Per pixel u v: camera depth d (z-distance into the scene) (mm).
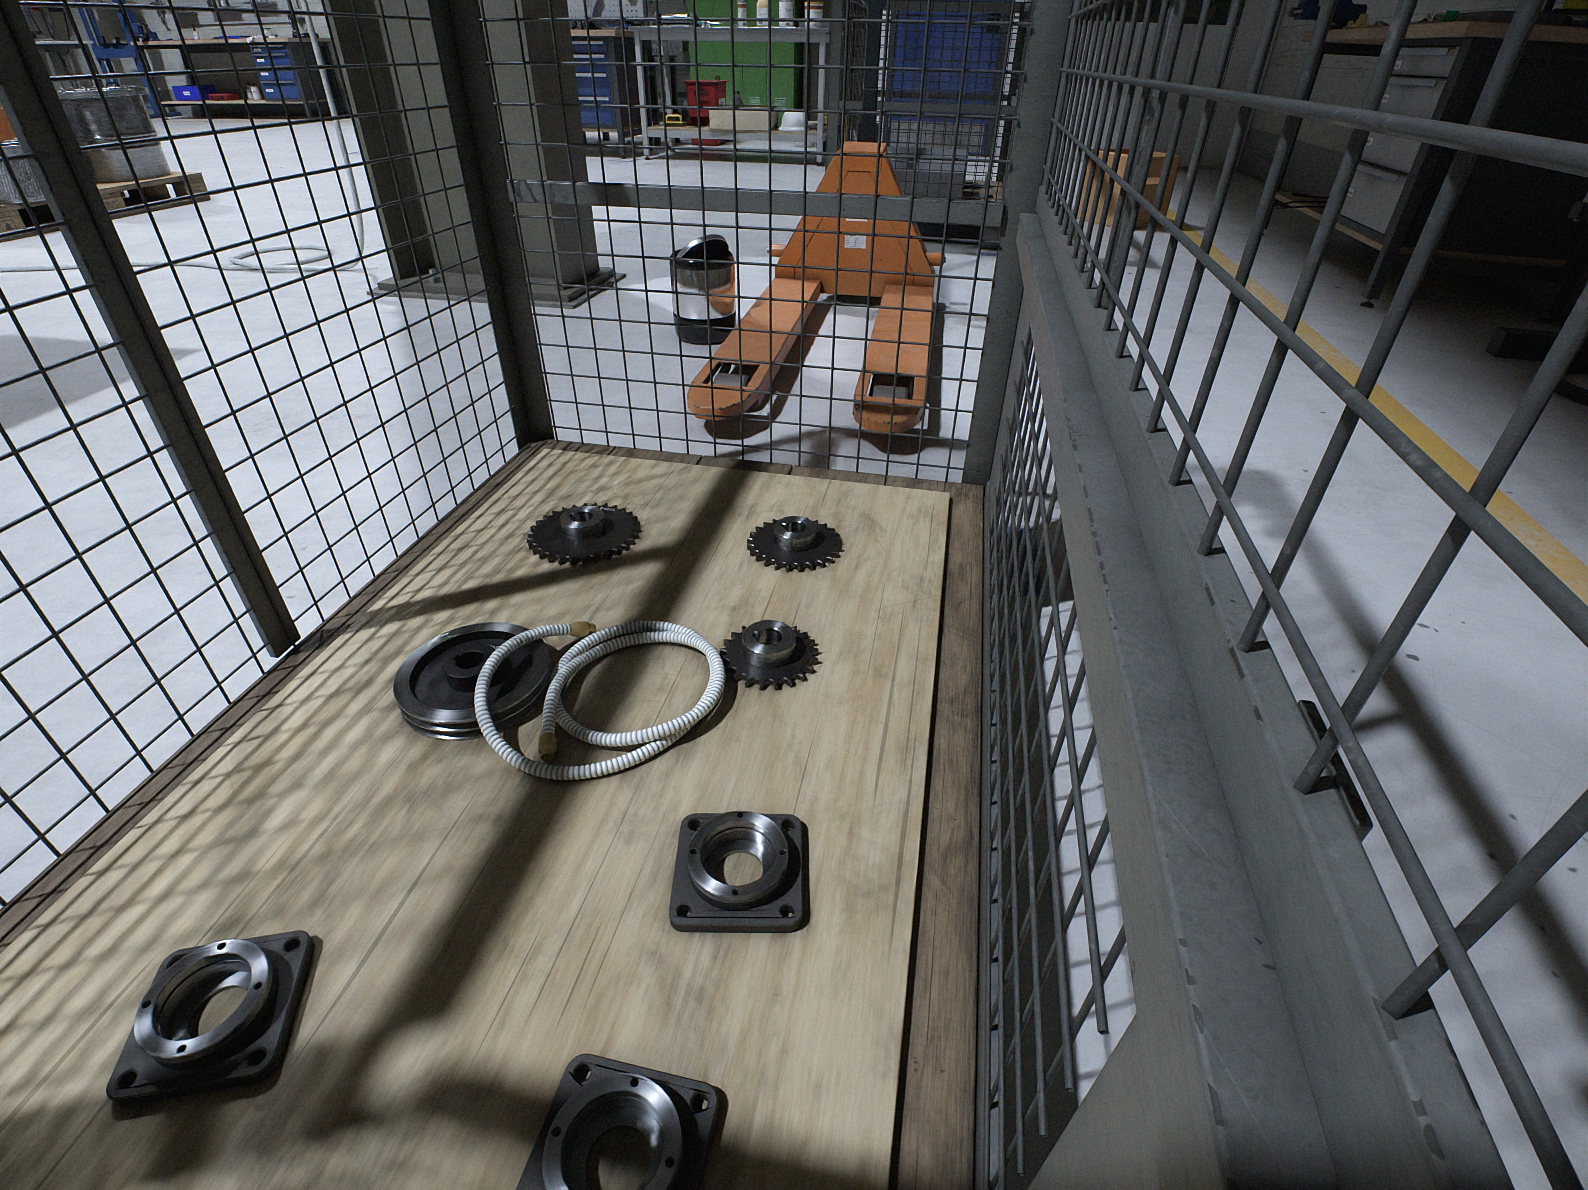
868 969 577
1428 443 1751
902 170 3358
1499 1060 98
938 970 589
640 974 571
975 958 597
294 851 651
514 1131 484
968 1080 525
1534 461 1686
